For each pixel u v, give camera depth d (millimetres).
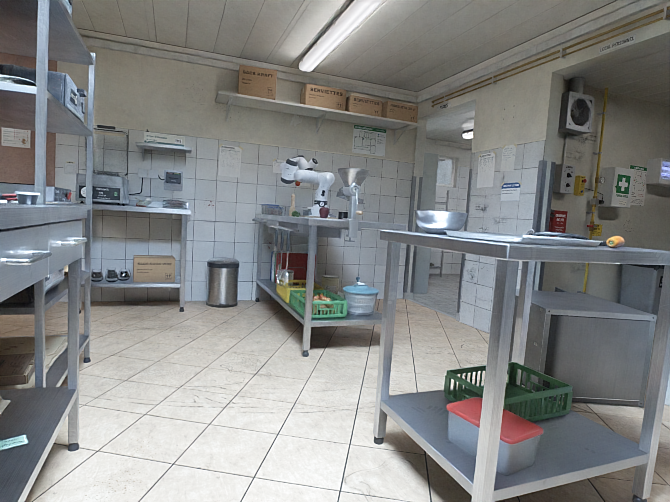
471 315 3845
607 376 2224
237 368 2452
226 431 1741
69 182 3671
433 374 2561
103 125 3531
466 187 7773
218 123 4067
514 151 3402
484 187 3732
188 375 2299
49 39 1900
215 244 4175
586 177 4272
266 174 4281
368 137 4634
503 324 1086
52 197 1920
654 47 3185
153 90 3834
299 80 4264
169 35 3604
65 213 1184
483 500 1129
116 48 3659
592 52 2774
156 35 3619
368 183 4694
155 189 3927
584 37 2831
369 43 3523
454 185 7742
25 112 1728
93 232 3780
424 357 2875
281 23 3252
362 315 2967
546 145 3134
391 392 2252
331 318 2838
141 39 3717
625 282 4480
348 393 2204
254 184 4249
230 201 4183
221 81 4035
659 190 4706
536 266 3223
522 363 1948
